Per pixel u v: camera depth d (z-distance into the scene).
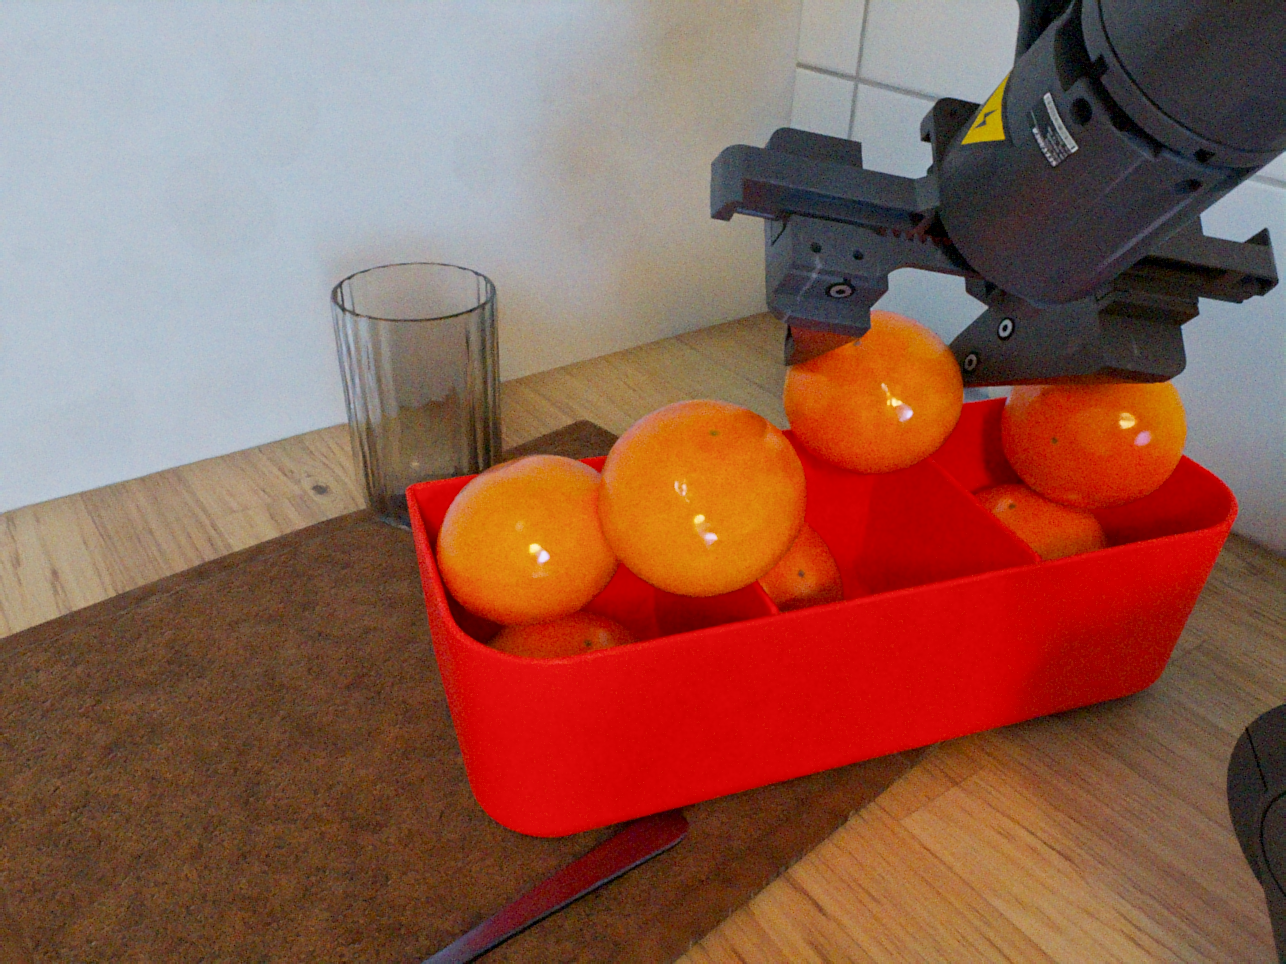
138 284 0.469
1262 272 0.314
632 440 0.299
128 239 0.459
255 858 0.319
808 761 0.340
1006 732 0.378
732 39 0.595
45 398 0.468
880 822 0.342
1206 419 0.486
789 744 0.332
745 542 0.285
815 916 0.312
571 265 0.598
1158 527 0.396
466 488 0.320
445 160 0.526
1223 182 0.243
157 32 0.432
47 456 0.479
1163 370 0.319
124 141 0.442
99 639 0.401
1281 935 0.219
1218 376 0.476
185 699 0.375
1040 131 0.246
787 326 0.363
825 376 0.356
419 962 0.292
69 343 0.463
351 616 0.416
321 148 0.489
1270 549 0.480
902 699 0.338
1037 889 0.323
